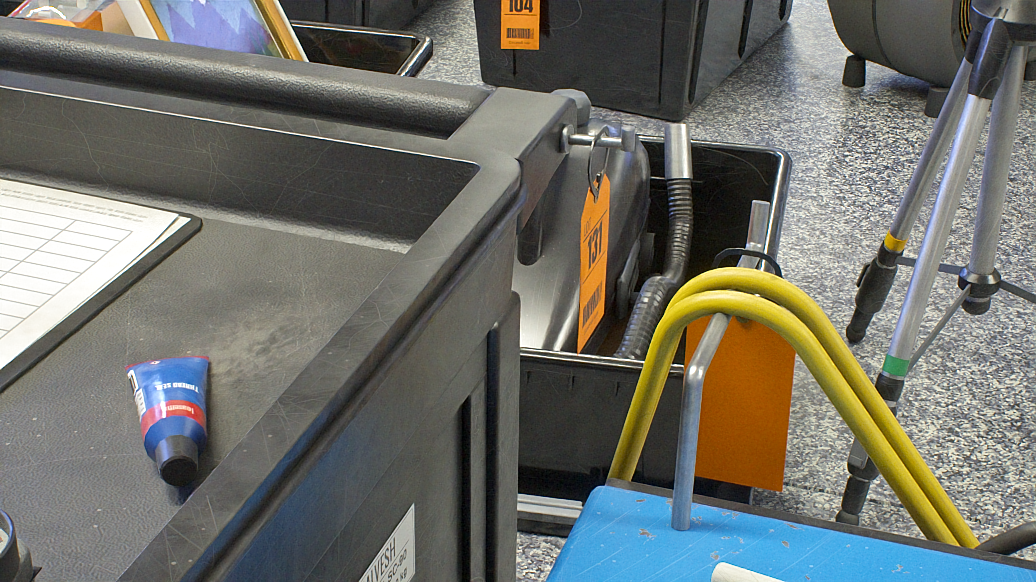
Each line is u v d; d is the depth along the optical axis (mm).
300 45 2363
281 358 931
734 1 3011
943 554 949
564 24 2943
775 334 1055
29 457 850
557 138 1071
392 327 846
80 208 1068
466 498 1039
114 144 1078
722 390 1083
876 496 2042
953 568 938
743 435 1092
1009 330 2372
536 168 1041
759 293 1002
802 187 2741
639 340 1938
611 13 2894
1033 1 1862
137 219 1055
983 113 1884
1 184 1095
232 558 711
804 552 948
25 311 962
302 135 1034
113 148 1080
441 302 893
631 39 2902
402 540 953
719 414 1091
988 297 2049
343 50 2381
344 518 839
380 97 1105
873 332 2363
